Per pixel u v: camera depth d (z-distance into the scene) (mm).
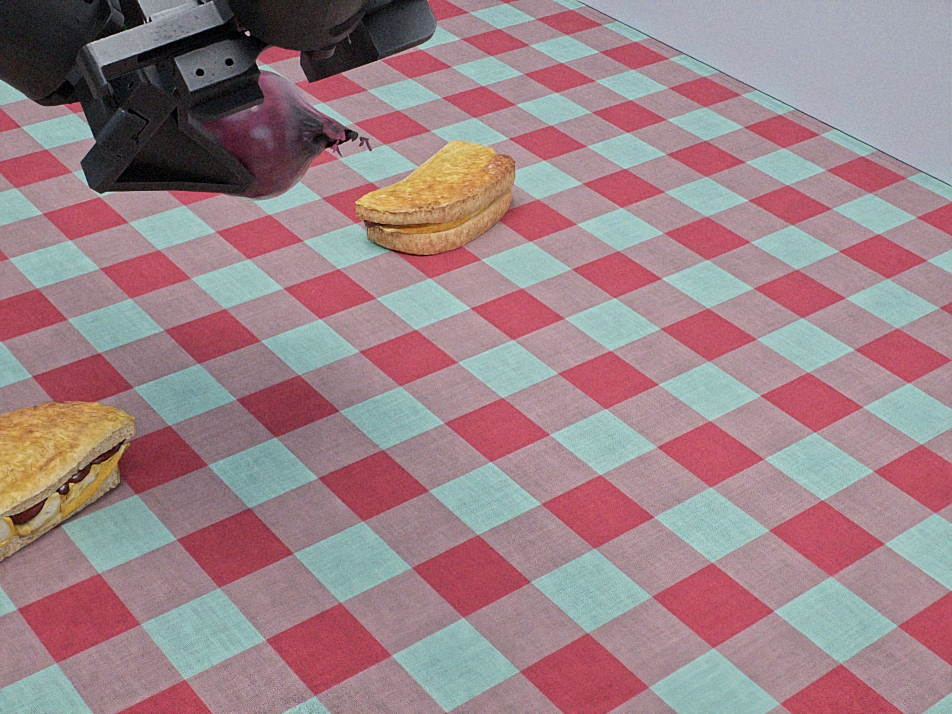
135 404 805
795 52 1134
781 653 678
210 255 934
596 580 711
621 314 902
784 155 1087
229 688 644
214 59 565
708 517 752
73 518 728
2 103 1093
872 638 688
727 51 1190
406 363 849
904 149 1082
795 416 826
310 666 657
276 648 665
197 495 747
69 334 856
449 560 717
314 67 652
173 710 633
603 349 871
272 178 705
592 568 717
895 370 868
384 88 1146
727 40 1186
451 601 694
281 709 636
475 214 963
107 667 651
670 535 740
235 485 754
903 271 960
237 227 964
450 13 1275
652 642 679
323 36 556
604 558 724
